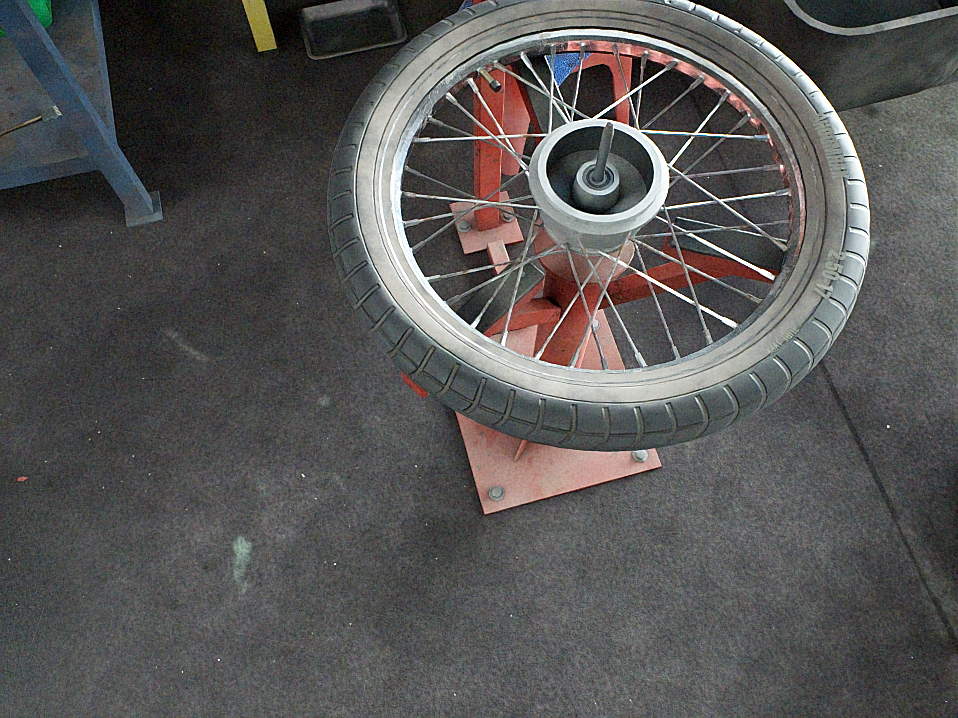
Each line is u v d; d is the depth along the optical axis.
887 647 1.314
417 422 1.463
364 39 1.814
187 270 1.586
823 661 1.306
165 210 1.640
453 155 1.694
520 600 1.342
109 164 1.476
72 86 1.308
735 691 1.288
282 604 1.339
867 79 1.641
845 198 0.835
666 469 1.429
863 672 1.299
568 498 1.409
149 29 1.828
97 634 1.321
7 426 1.460
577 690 1.288
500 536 1.383
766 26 1.614
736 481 1.421
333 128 1.721
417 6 1.856
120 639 1.318
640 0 0.942
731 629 1.324
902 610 1.337
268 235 1.618
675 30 0.934
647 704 1.280
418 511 1.400
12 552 1.373
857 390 1.488
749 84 0.908
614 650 1.311
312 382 1.494
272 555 1.370
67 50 1.543
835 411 1.472
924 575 1.359
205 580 1.354
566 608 1.337
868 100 1.723
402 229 0.849
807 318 0.781
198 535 1.384
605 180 0.847
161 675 1.297
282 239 1.614
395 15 1.816
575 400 0.748
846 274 0.800
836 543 1.379
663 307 1.555
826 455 1.440
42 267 1.588
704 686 1.291
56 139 1.462
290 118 1.731
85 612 1.335
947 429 1.459
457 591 1.347
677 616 1.332
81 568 1.362
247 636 1.320
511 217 1.620
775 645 1.315
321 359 1.512
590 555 1.371
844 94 1.672
